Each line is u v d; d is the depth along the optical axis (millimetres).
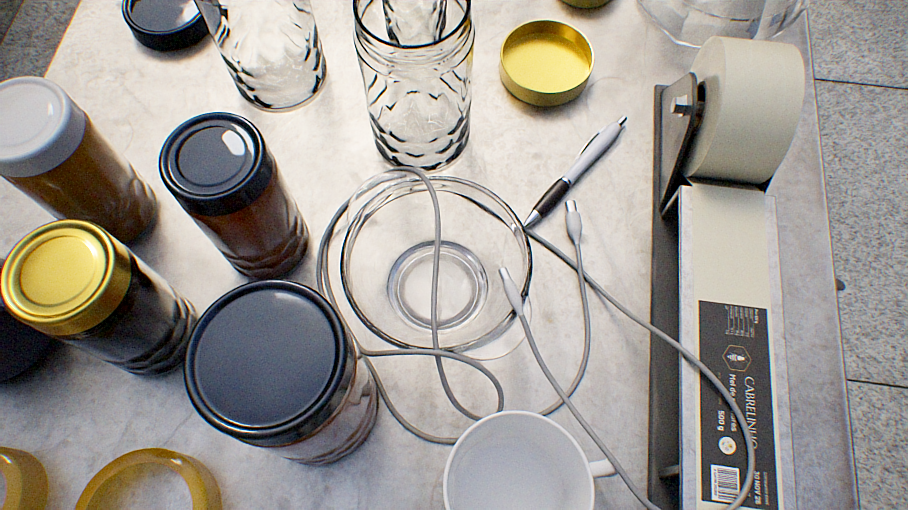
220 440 446
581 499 368
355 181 528
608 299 474
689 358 410
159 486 435
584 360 463
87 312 344
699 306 428
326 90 564
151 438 447
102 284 348
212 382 308
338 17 597
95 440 447
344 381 314
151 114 555
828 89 1596
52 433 449
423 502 429
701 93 484
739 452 391
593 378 462
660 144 529
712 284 434
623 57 576
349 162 535
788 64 426
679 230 453
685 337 420
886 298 1378
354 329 477
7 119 392
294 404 303
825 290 487
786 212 514
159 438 447
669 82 565
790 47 439
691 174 470
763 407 401
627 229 509
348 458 441
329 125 550
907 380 1308
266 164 384
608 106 555
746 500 380
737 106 424
